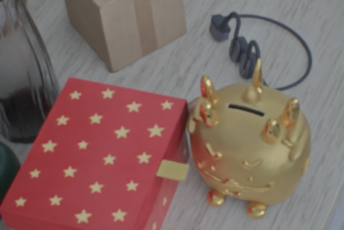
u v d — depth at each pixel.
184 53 1.078
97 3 0.993
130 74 1.066
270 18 1.085
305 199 0.934
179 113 0.906
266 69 1.049
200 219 0.931
